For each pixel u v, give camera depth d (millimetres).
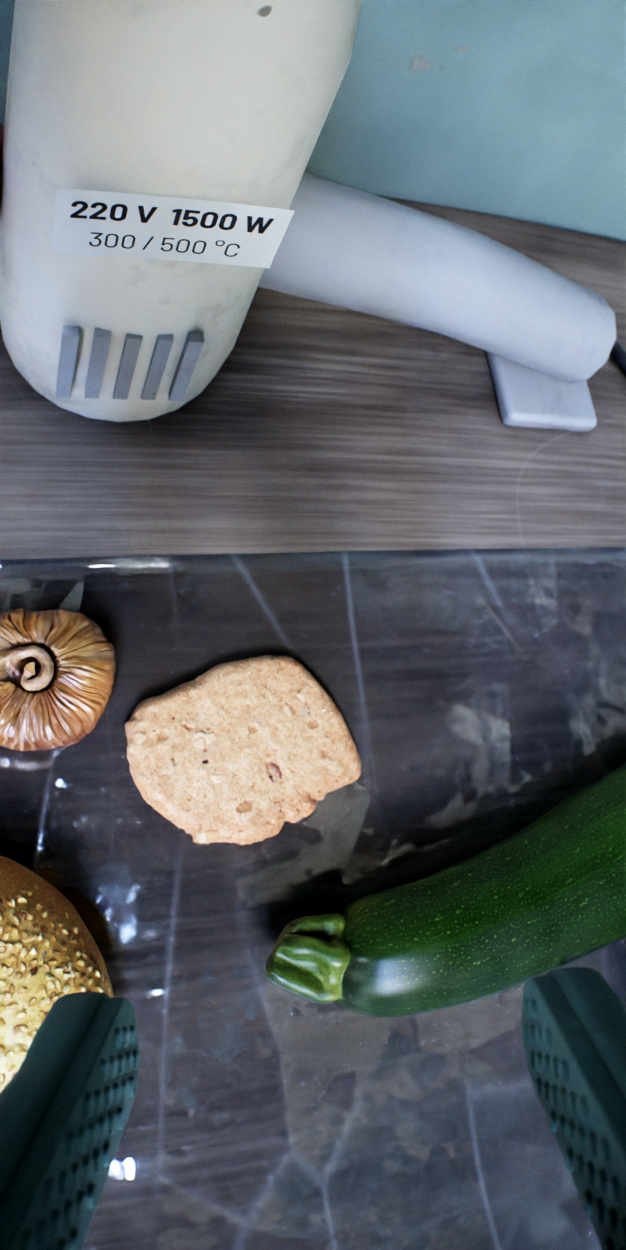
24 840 214
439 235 240
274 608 254
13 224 196
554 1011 105
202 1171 199
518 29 252
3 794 216
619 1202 74
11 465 244
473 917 206
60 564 240
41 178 173
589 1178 83
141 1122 199
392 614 265
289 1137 208
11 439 247
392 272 236
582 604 288
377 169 314
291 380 282
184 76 141
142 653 239
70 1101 91
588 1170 83
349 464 278
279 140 163
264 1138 206
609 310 288
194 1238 192
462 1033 230
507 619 277
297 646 253
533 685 272
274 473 269
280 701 240
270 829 229
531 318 265
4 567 235
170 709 230
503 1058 231
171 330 214
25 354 235
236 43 137
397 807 246
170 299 201
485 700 265
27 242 195
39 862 213
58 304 206
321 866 234
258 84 146
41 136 163
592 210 345
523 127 296
